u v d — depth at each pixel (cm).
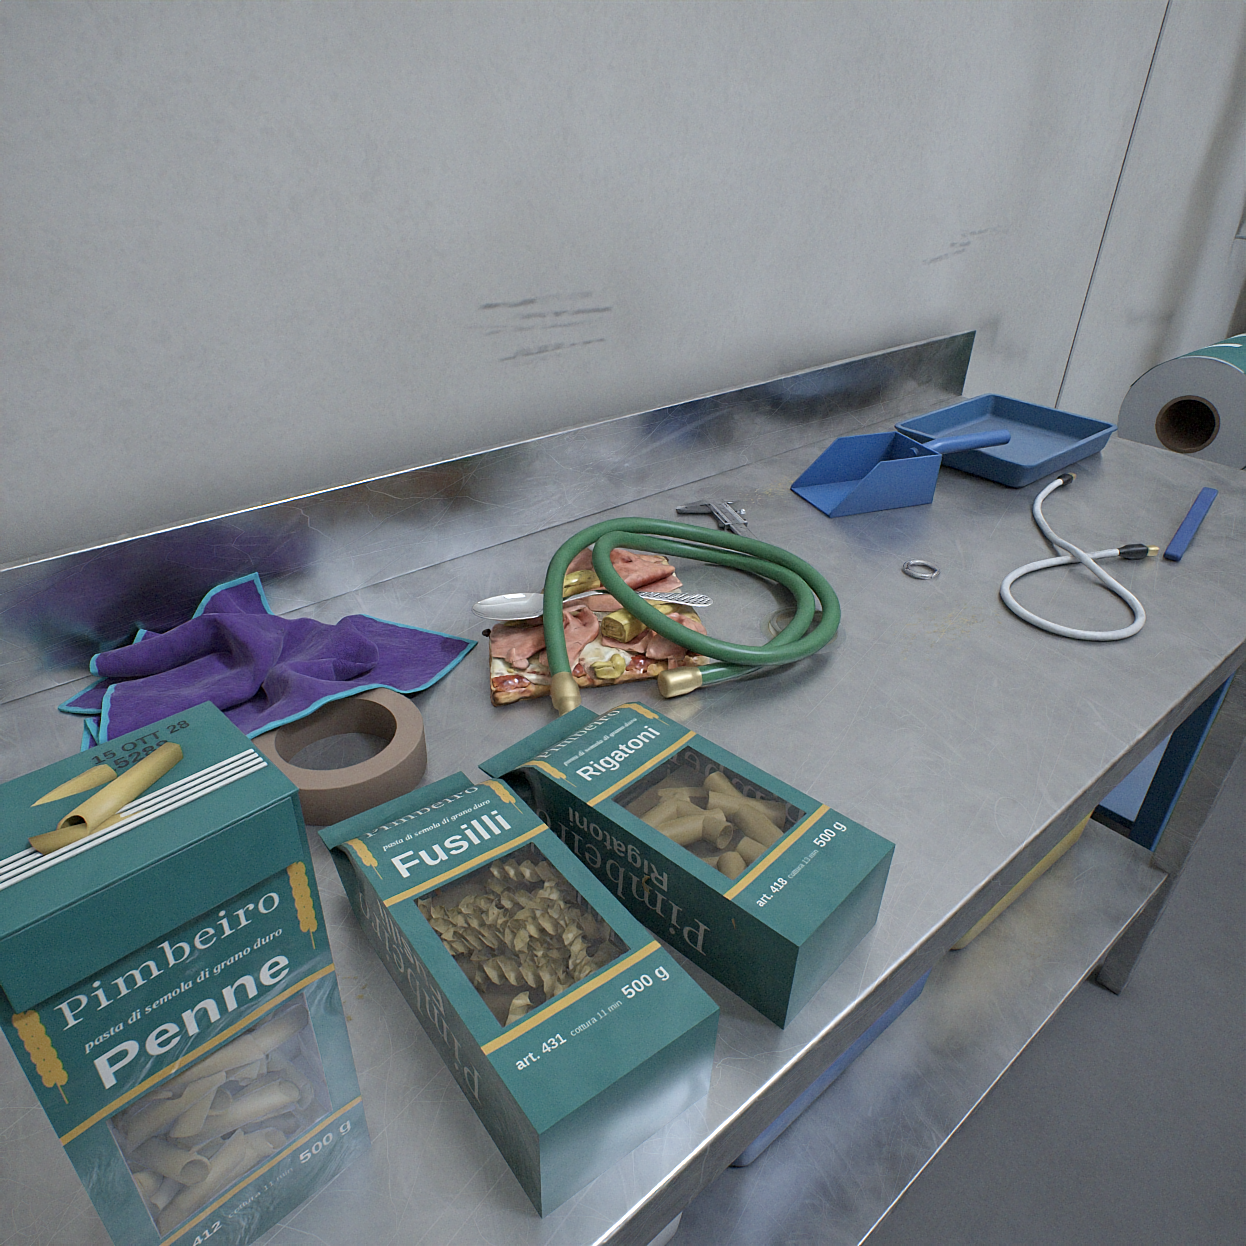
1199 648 75.2
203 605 70.5
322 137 66.9
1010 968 116.6
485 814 47.2
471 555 86.6
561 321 88.0
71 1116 26.5
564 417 93.2
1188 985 147.1
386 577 81.5
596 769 50.6
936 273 127.9
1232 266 206.9
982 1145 123.6
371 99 68.1
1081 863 133.1
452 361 81.8
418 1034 42.6
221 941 28.1
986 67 116.4
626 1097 35.7
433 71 70.3
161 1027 27.8
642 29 81.0
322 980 32.0
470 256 78.8
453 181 75.0
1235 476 111.1
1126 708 67.4
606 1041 36.1
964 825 56.0
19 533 64.2
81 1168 27.5
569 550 74.7
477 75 72.7
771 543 90.8
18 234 57.3
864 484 96.0
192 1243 32.5
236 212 65.1
